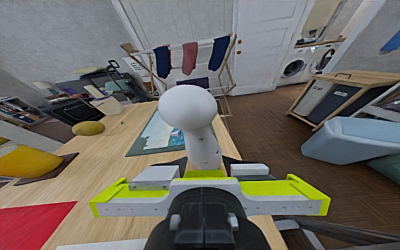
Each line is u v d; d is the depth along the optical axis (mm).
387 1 765
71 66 2352
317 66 2287
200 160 152
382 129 544
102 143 348
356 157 663
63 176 253
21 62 2224
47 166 254
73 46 2080
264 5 1242
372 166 734
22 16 1728
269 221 141
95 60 2295
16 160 215
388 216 541
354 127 584
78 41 2026
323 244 495
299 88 2142
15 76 2427
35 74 2426
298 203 75
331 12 1429
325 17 1493
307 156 869
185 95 74
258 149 1003
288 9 1283
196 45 580
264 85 2102
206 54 1710
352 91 775
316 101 1036
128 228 155
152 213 80
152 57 1679
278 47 1591
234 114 1615
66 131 1903
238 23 1343
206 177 80
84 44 2068
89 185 223
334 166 782
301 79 2299
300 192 81
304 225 452
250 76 1935
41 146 999
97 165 268
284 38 1507
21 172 225
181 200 66
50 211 189
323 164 804
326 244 493
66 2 1649
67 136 1737
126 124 441
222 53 624
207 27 1451
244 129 1281
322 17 1524
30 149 238
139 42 1505
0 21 1753
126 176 230
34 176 244
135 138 346
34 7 1665
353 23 1779
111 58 2288
